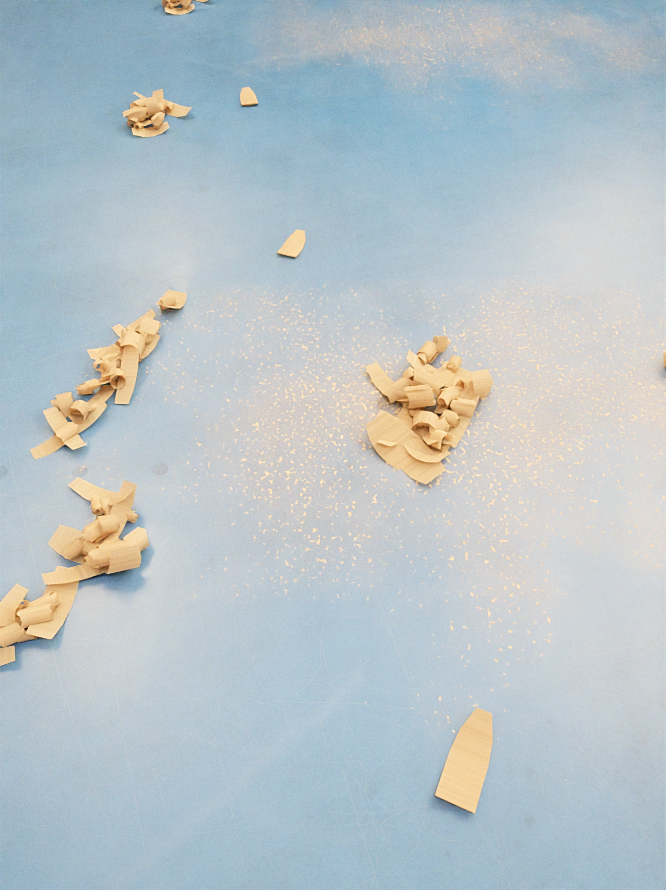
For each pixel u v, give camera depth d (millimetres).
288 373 518
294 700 378
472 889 326
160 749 363
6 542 436
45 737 367
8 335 544
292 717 372
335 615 406
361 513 447
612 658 390
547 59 804
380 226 622
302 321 550
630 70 788
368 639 398
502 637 398
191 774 356
